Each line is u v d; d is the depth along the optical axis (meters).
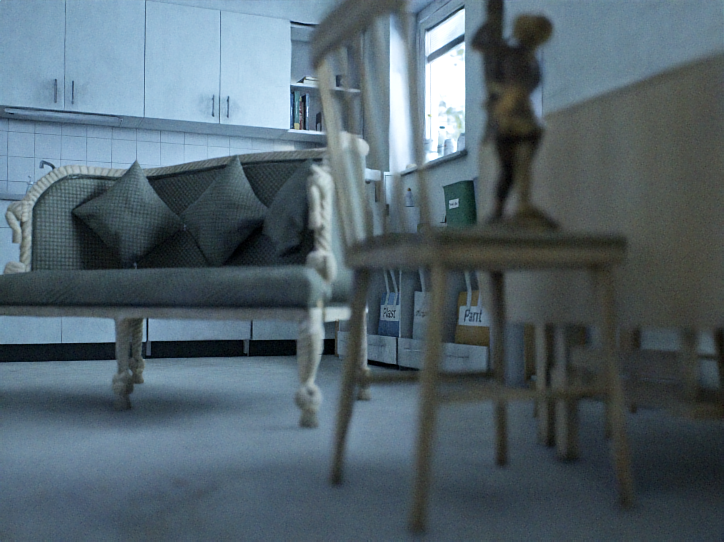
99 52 4.758
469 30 4.121
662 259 1.354
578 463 1.691
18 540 1.141
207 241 2.937
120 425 2.184
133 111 4.820
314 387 2.144
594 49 3.187
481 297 1.905
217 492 1.428
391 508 1.321
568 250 1.288
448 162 4.311
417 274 3.926
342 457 1.490
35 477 1.544
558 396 1.294
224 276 2.308
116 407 2.491
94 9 4.755
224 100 5.028
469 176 4.098
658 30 2.858
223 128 5.155
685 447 1.878
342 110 5.677
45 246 2.991
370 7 1.250
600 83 3.149
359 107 5.469
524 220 1.334
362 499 1.381
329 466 1.653
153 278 2.478
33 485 1.478
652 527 1.215
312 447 1.866
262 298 2.248
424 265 1.374
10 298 2.784
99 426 2.166
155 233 3.057
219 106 5.030
